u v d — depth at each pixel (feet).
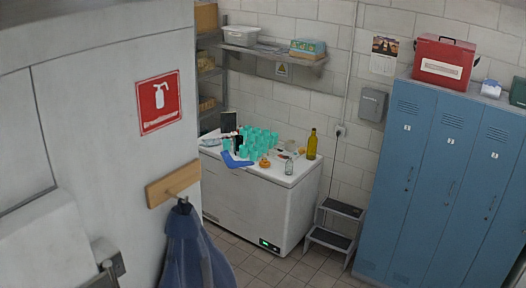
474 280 7.704
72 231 2.164
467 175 7.049
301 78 10.472
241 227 11.120
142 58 2.609
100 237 2.746
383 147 8.023
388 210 8.526
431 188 7.660
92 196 2.587
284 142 11.013
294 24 9.935
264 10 10.309
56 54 2.017
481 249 7.360
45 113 2.076
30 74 1.927
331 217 11.716
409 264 8.696
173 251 3.209
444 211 7.647
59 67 2.065
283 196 9.595
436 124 7.100
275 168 9.890
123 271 2.722
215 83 12.524
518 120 6.015
